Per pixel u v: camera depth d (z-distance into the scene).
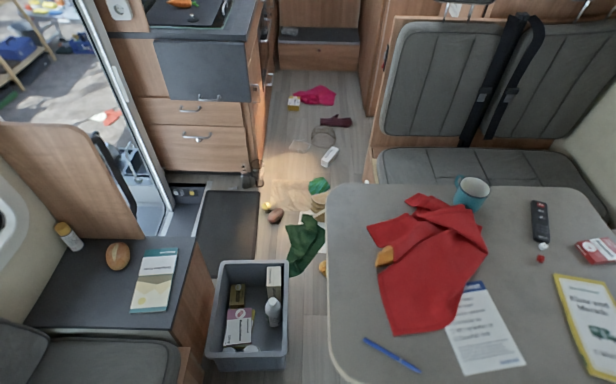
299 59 3.005
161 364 1.093
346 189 1.138
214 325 1.369
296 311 1.624
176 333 1.174
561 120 1.713
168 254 1.290
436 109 1.675
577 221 1.066
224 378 1.434
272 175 2.211
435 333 0.834
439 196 1.124
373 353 0.802
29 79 4.380
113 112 4.020
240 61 1.567
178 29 1.533
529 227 1.048
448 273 0.925
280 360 1.364
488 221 1.060
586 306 0.879
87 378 1.060
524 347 0.815
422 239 0.985
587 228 1.049
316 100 2.723
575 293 0.901
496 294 0.903
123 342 1.136
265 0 2.000
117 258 1.231
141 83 1.707
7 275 1.067
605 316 0.865
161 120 1.848
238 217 1.976
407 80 1.570
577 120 1.720
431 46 1.460
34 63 4.535
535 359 0.798
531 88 1.590
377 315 0.860
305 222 1.947
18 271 1.102
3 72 4.162
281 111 2.672
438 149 1.787
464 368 0.783
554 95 1.612
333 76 3.020
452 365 0.787
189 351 1.217
